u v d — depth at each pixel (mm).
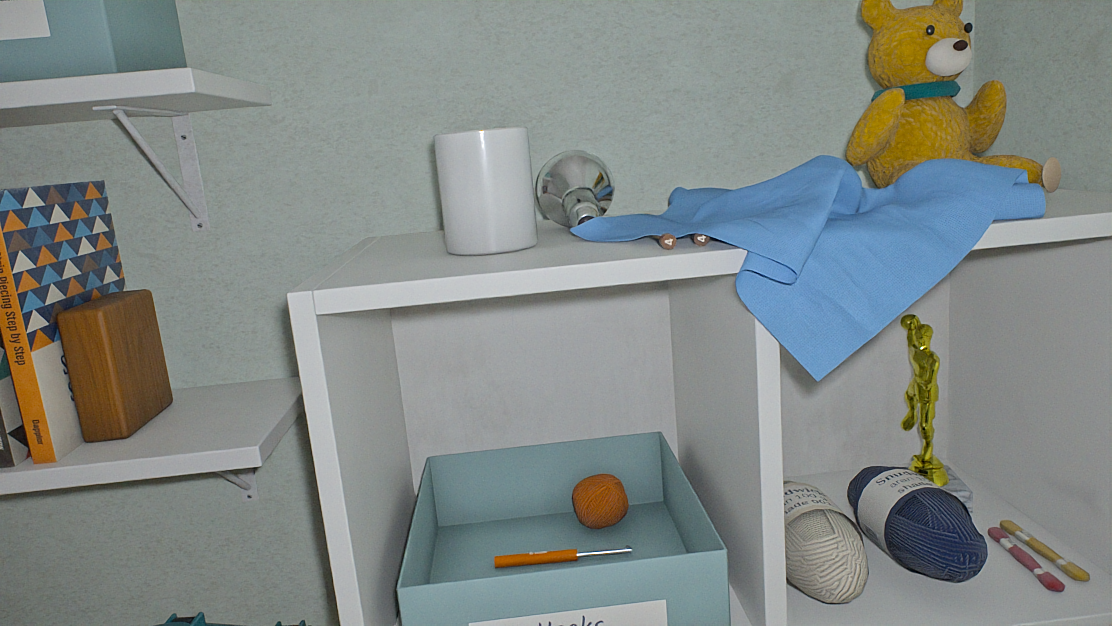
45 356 707
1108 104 711
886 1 691
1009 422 833
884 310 545
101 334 727
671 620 644
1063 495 759
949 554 666
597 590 634
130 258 881
